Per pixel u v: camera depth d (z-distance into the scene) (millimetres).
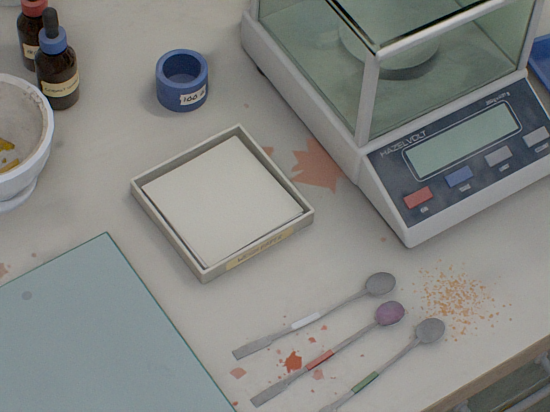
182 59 1180
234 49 1225
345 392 1018
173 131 1163
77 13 1243
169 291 1064
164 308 1055
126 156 1144
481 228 1118
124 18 1242
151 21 1241
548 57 1235
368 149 1086
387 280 1078
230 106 1183
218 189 1114
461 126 1117
